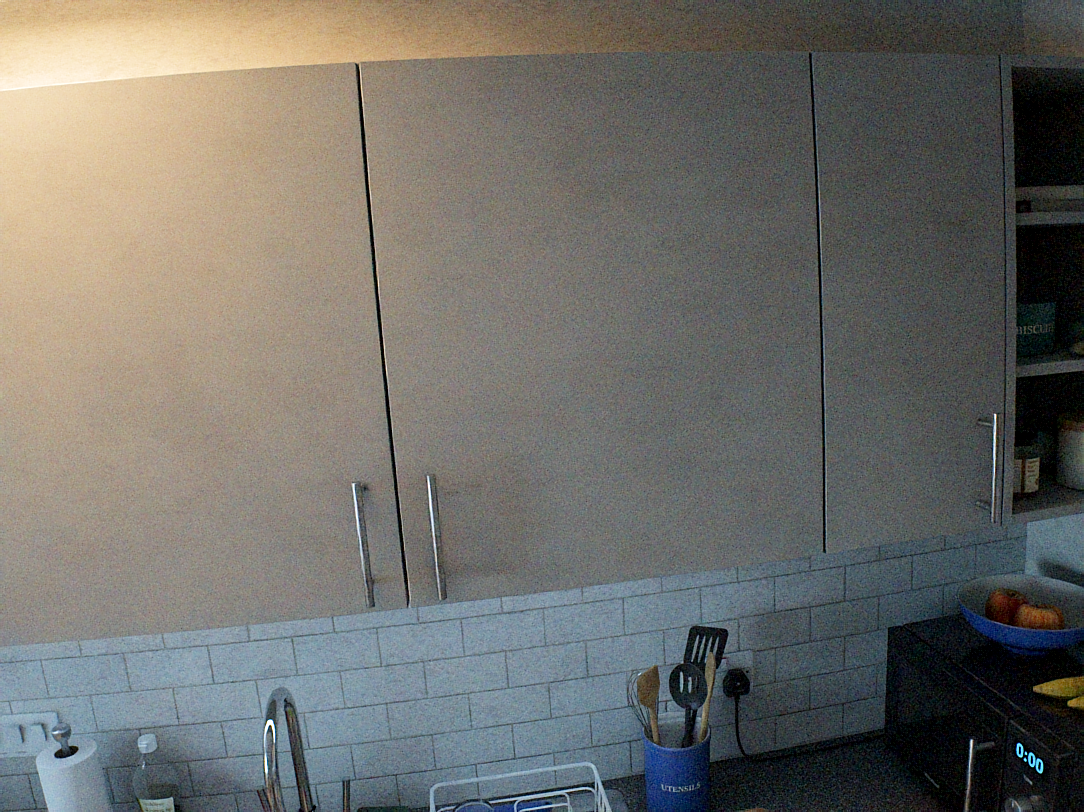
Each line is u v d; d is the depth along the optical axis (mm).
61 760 1240
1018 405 1528
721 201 1063
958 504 1181
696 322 1080
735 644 1512
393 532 1055
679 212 1056
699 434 1101
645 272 1060
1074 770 1038
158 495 1002
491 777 1347
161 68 1234
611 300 1058
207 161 959
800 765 1496
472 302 1031
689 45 1358
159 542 1010
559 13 1318
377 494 1045
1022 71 1137
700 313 1079
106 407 978
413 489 1051
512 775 1352
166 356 982
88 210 944
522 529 1081
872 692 1576
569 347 1058
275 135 967
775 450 1122
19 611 993
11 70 1197
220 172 963
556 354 1057
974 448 1173
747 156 1060
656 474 1100
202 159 958
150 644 1344
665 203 1052
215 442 1005
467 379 1043
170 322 977
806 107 1064
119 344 971
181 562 1018
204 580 1025
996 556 1580
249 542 1028
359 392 1024
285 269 990
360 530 1004
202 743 1381
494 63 995
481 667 1440
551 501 1082
